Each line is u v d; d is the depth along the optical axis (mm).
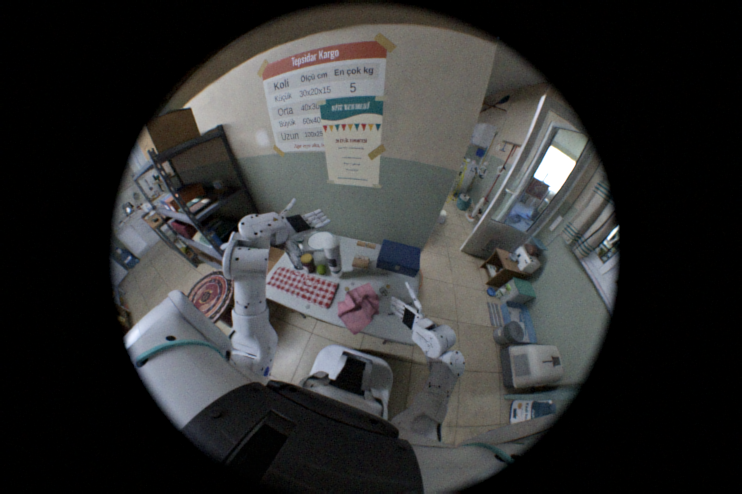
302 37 253
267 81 399
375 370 745
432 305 1419
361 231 995
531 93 945
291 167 750
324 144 616
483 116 2524
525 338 1056
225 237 1167
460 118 395
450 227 2402
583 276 628
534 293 1147
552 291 950
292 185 847
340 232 1059
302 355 1061
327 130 562
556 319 820
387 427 63
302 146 642
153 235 1757
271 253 1168
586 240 591
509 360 887
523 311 1257
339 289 748
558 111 438
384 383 695
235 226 1287
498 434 62
